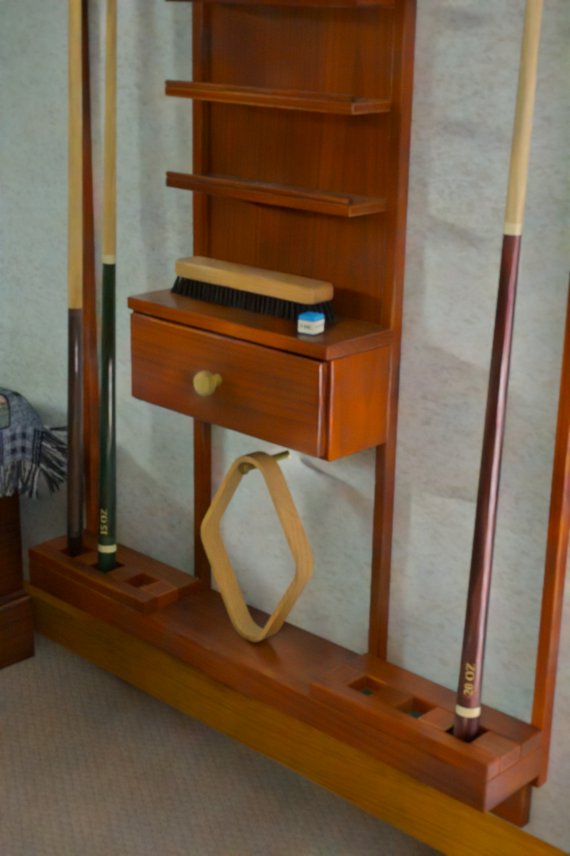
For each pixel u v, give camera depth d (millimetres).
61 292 2172
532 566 1631
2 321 2308
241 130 1795
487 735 1630
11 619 2278
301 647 1887
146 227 1992
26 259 2219
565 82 1457
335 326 1687
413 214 1640
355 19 1622
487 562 1561
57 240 2150
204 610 1993
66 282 2157
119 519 2197
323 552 1880
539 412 1575
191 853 1814
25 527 2399
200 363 1750
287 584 1947
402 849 1830
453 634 1744
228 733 2097
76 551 2126
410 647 1803
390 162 1620
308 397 1626
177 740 2085
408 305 1677
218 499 1877
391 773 1865
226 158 1827
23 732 2099
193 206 1878
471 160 1564
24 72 2114
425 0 1560
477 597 1573
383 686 1754
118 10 1930
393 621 1814
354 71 1640
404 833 1865
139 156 1968
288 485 1900
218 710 2102
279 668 1827
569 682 1630
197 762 2027
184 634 1918
